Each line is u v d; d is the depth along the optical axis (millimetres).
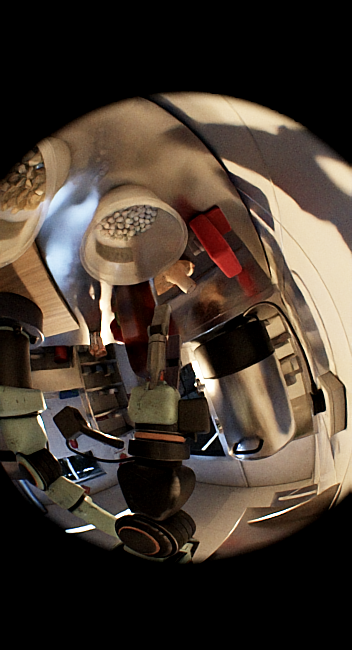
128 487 51
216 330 354
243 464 998
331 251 56
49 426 1201
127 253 165
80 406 1781
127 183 100
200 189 133
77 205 95
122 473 60
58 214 90
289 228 103
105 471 1421
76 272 186
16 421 79
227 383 329
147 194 89
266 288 251
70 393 1456
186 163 93
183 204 152
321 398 135
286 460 742
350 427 63
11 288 111
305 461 612
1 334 104
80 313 291
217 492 982
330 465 102
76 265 175
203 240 168
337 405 101
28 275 121
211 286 324
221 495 904
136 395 94
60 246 130
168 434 82
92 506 70
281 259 213
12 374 107
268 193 85
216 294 317
